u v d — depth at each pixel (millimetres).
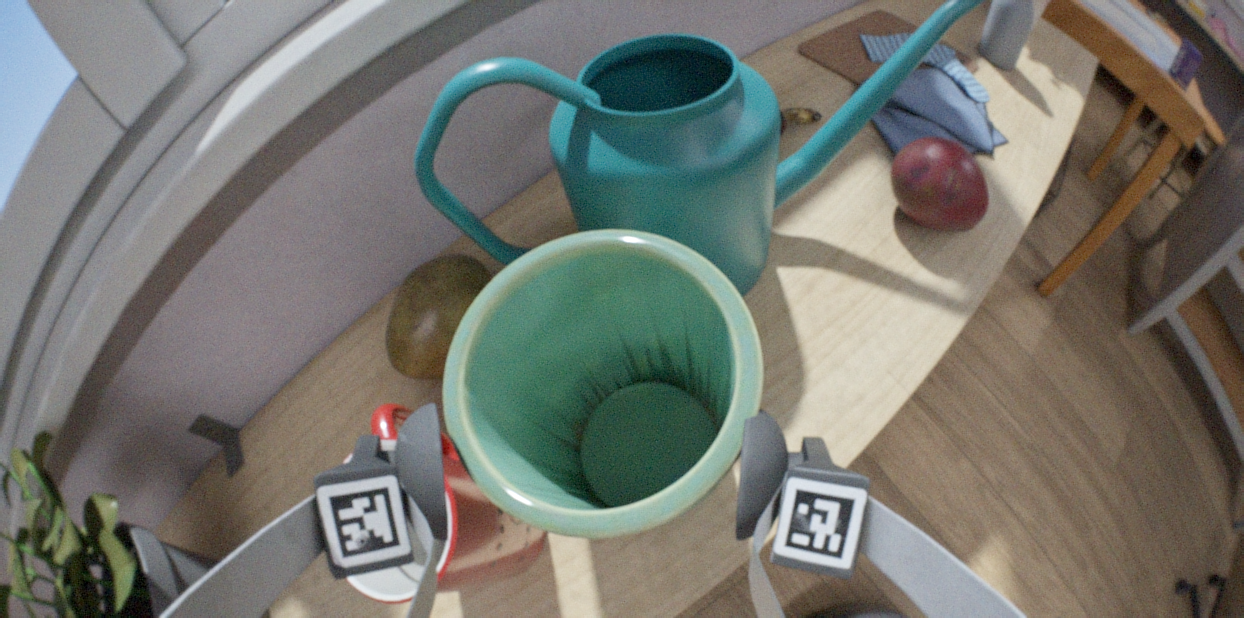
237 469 317
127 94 133
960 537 767
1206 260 430
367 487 82
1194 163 934
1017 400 861
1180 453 580
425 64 257
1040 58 382
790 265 311
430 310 268
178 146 181
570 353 210
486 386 154
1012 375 892
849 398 262
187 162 158
